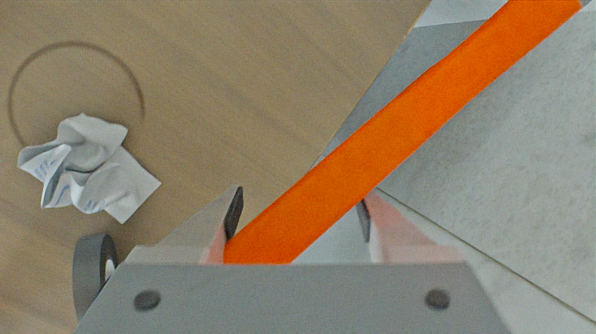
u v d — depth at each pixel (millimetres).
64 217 227
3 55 191
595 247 272
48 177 190
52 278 232
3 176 206
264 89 255
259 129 261
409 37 729
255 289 91
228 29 236
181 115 239
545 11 128
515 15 132
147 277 93
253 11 239
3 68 192
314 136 279
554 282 283
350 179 150
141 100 228
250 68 248
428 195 451
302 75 263
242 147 260
